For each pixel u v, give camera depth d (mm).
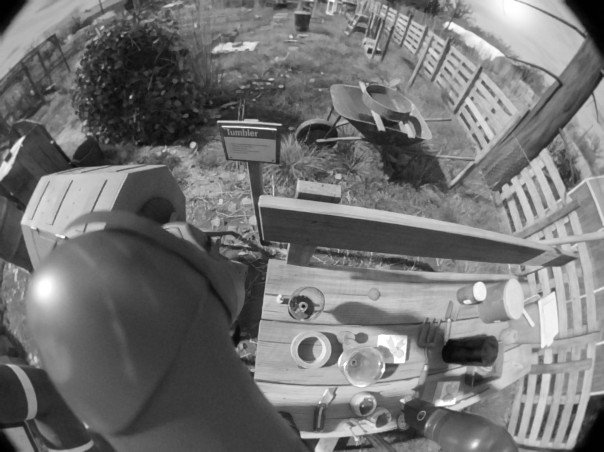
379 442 574
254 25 3946
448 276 706
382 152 2058
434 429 248
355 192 1827
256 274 1473
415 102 2515
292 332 596
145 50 1115
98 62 950
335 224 355
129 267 55
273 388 521
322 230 380
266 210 332
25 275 1096
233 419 57
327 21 4615
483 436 146
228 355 79
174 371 52
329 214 327
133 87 1357
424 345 584
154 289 58
